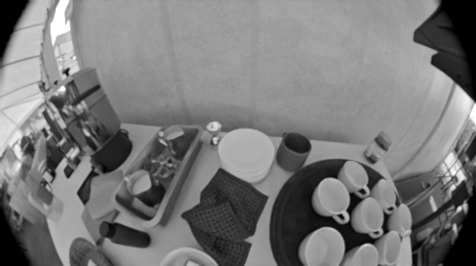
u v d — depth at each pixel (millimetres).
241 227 204
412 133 313
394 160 511
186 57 407
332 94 395
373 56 235
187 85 490
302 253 131
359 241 131
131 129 510
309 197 252
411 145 368
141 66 440
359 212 151
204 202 236
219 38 350
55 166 828
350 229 164
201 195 260
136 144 425
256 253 176
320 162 313
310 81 387
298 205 242
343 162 307
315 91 405
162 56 409
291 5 231
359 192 228
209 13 291
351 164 252
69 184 216
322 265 112
